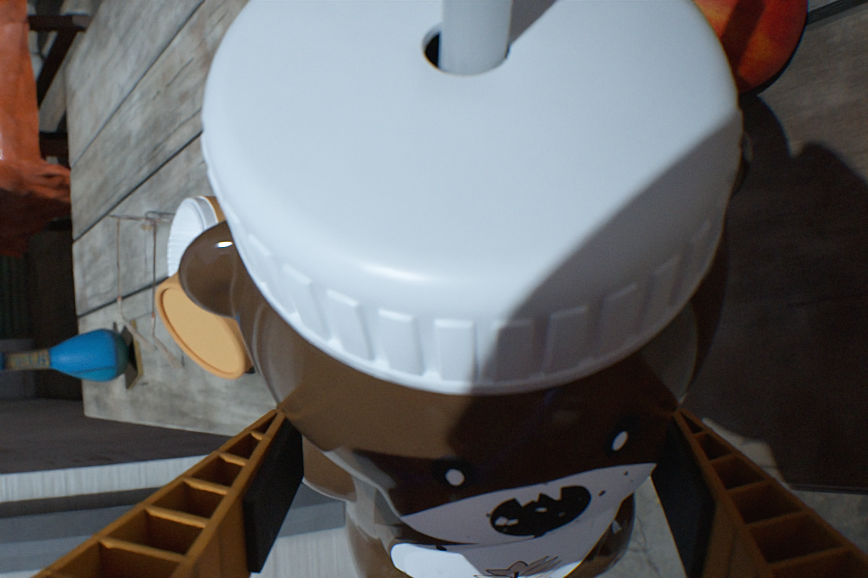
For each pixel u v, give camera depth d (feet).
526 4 0.280
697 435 0.352
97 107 3.541
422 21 0.292
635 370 0.285
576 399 0.289
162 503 0.373
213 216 2.012
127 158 3.110
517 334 0.247
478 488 0.335
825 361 0.659
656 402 0.304
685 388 0.317
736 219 0.763
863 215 0.604
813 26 0.631
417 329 0.262
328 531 4.631
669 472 0.359
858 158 0.602
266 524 0.388
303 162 0.279
